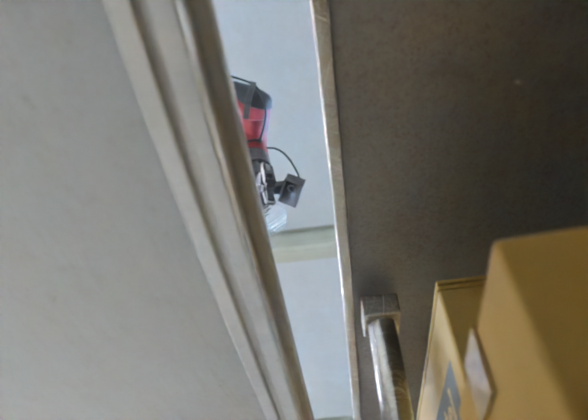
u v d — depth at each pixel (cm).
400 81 45.5
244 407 66.1
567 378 16.5
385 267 63.3
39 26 29.9
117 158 37.2
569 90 45.8
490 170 52.7
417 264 63.0
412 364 80.5
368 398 88.8
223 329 52.8
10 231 42.6
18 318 52.0
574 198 55.6
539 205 56.3
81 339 54.6
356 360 75.7
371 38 42.6
